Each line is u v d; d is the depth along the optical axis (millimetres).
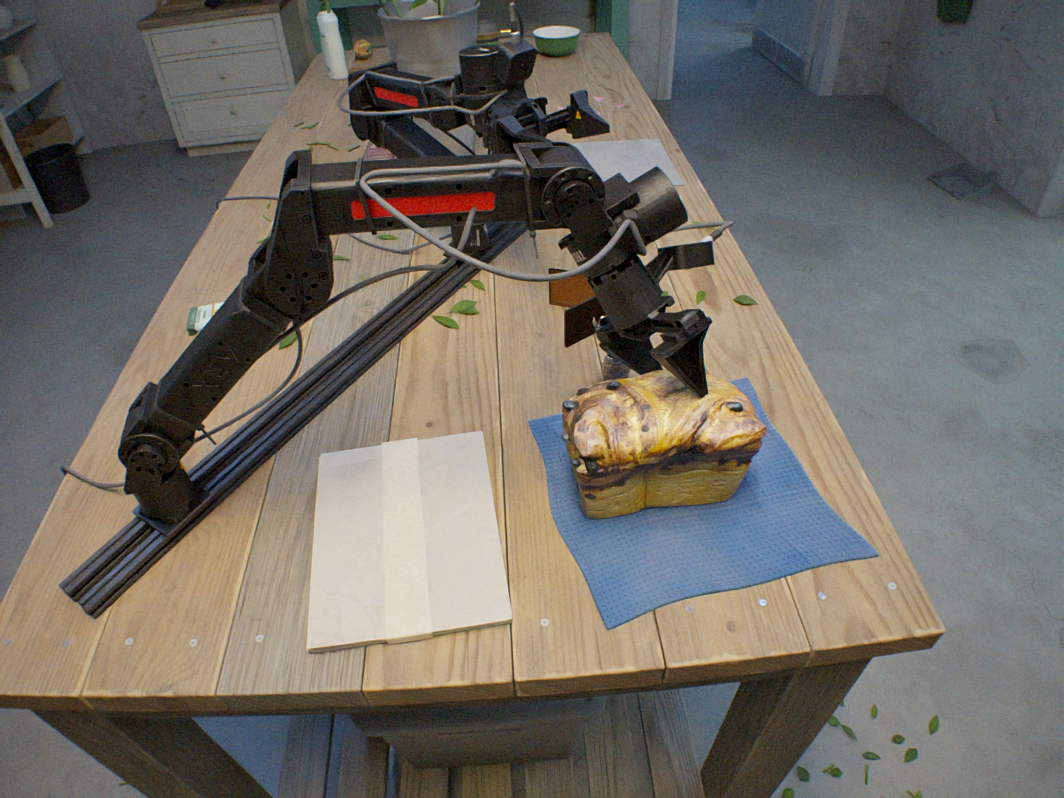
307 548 737
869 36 4049
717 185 3329
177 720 878
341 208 558
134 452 652
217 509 782
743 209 3135
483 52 868
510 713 997
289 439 860
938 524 1778
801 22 4303
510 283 1109
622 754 1225
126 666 634
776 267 2756
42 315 2749
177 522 732
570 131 910
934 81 3727
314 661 638
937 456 1960
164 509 722
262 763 1394
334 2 3263
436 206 579
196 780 904
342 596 678
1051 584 1610
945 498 1842
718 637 640
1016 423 2041
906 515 1808
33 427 2222
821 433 832
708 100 4250
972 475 1897
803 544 711
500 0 3831
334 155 1547
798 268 2745
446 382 934
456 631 655
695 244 679
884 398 2156
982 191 3171
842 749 1363
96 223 3374
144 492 688
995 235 2912
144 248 3130
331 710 714
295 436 868
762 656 623
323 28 1890
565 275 525
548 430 854
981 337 2370
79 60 3831
